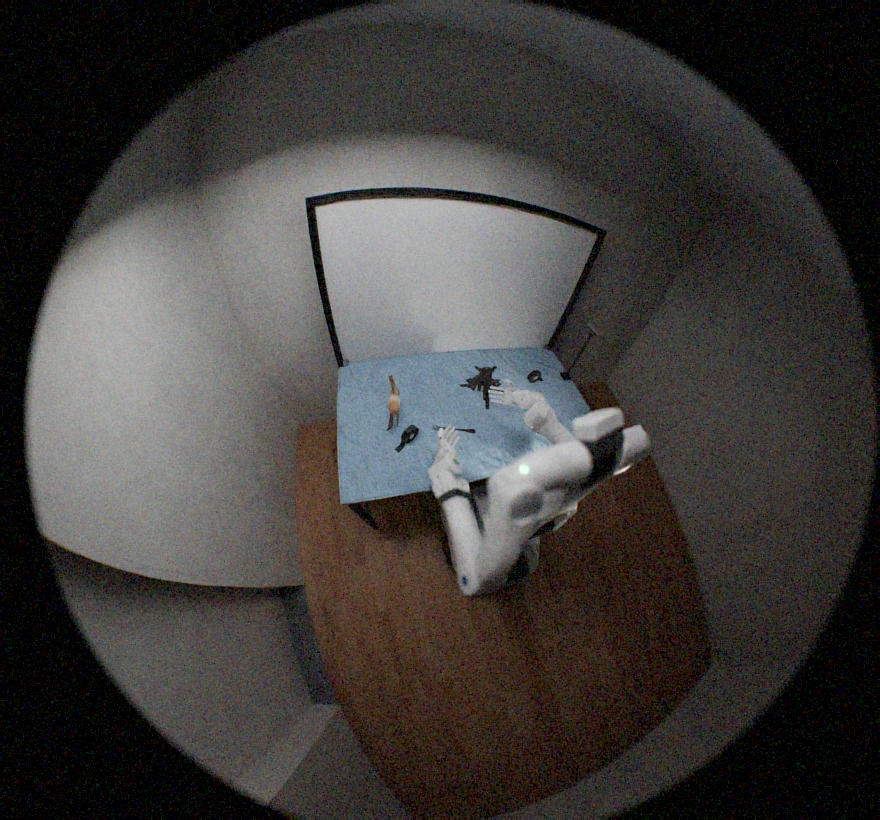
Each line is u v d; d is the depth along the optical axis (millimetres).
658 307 1686
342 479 921
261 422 1183
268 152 351
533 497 456
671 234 992
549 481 464
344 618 1112
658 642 1019
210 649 331
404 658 1022
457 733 690
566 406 1302
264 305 933
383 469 972
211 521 581
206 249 525
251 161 343
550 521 821
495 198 696
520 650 1104
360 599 1205
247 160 329
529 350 1536
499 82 290
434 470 797
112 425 192
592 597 1323
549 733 648
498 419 1187
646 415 2121
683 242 1039
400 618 1176
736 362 1034
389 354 1317
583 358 2127
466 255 933
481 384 1285
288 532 1228
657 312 1716
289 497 1387
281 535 1127
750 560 782
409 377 1264
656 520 1700
